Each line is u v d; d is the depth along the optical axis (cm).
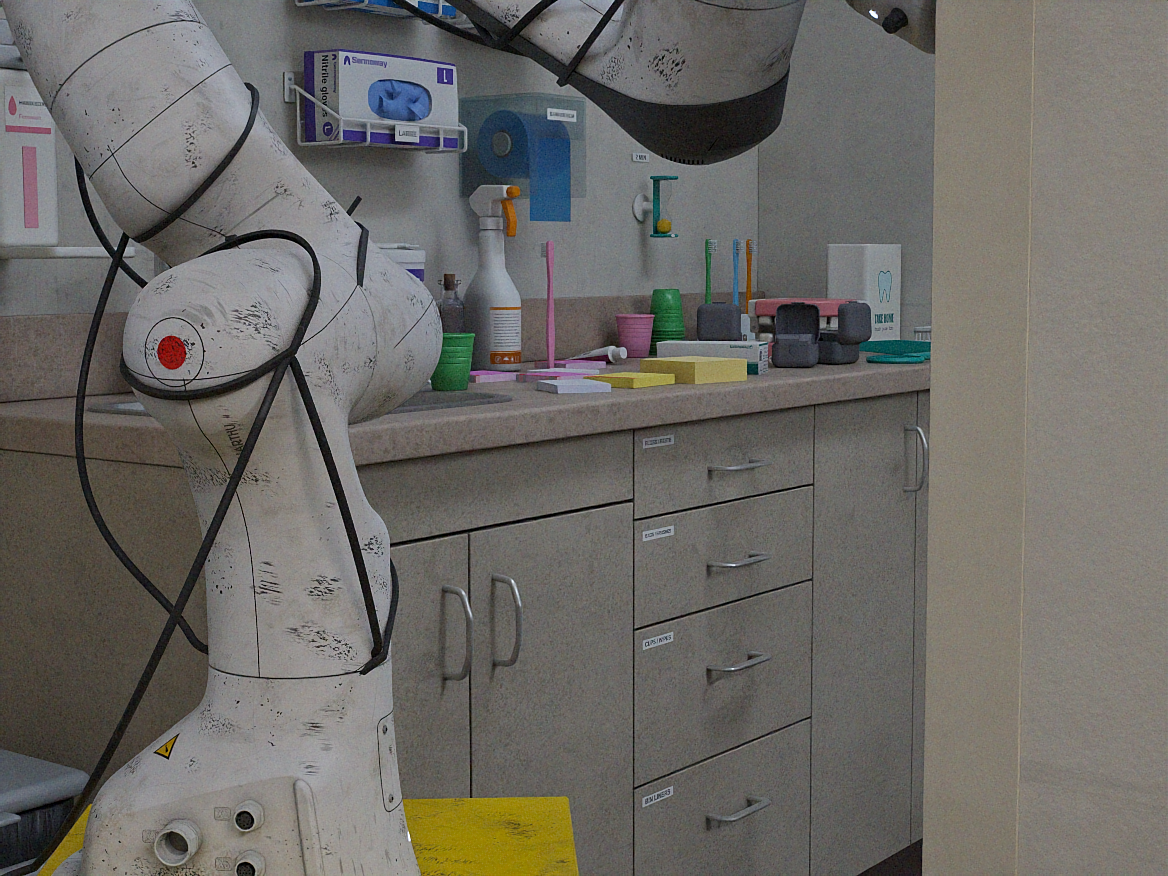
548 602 208.7
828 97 331.7
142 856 105.6
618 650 220.4
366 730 107.3
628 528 220.7
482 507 198.3
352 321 104.1
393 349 108.6
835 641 264.2
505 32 103.1
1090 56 64.9
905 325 326.0
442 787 195.5
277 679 105.0
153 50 105.8
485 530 199.0
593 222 301.5
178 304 96.8
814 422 255.9
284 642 104.7
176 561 179.1
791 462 251.2
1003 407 67.8
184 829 103.6
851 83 328.6
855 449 265.8
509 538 202.4
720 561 237.9
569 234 296.5
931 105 319.5
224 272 97.6
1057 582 67.2
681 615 233.0
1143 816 66.0
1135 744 65.9
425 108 254.2
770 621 249.0
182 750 106.6
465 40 273.3
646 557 224.1
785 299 297.5
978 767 69.6
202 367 96.3
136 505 182.1
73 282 218.6
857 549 268.0
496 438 195.2
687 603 232.1
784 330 276.9
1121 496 65.5
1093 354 65.7
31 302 214.0
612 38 100.3
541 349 289.1
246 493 102.3
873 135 326.8
